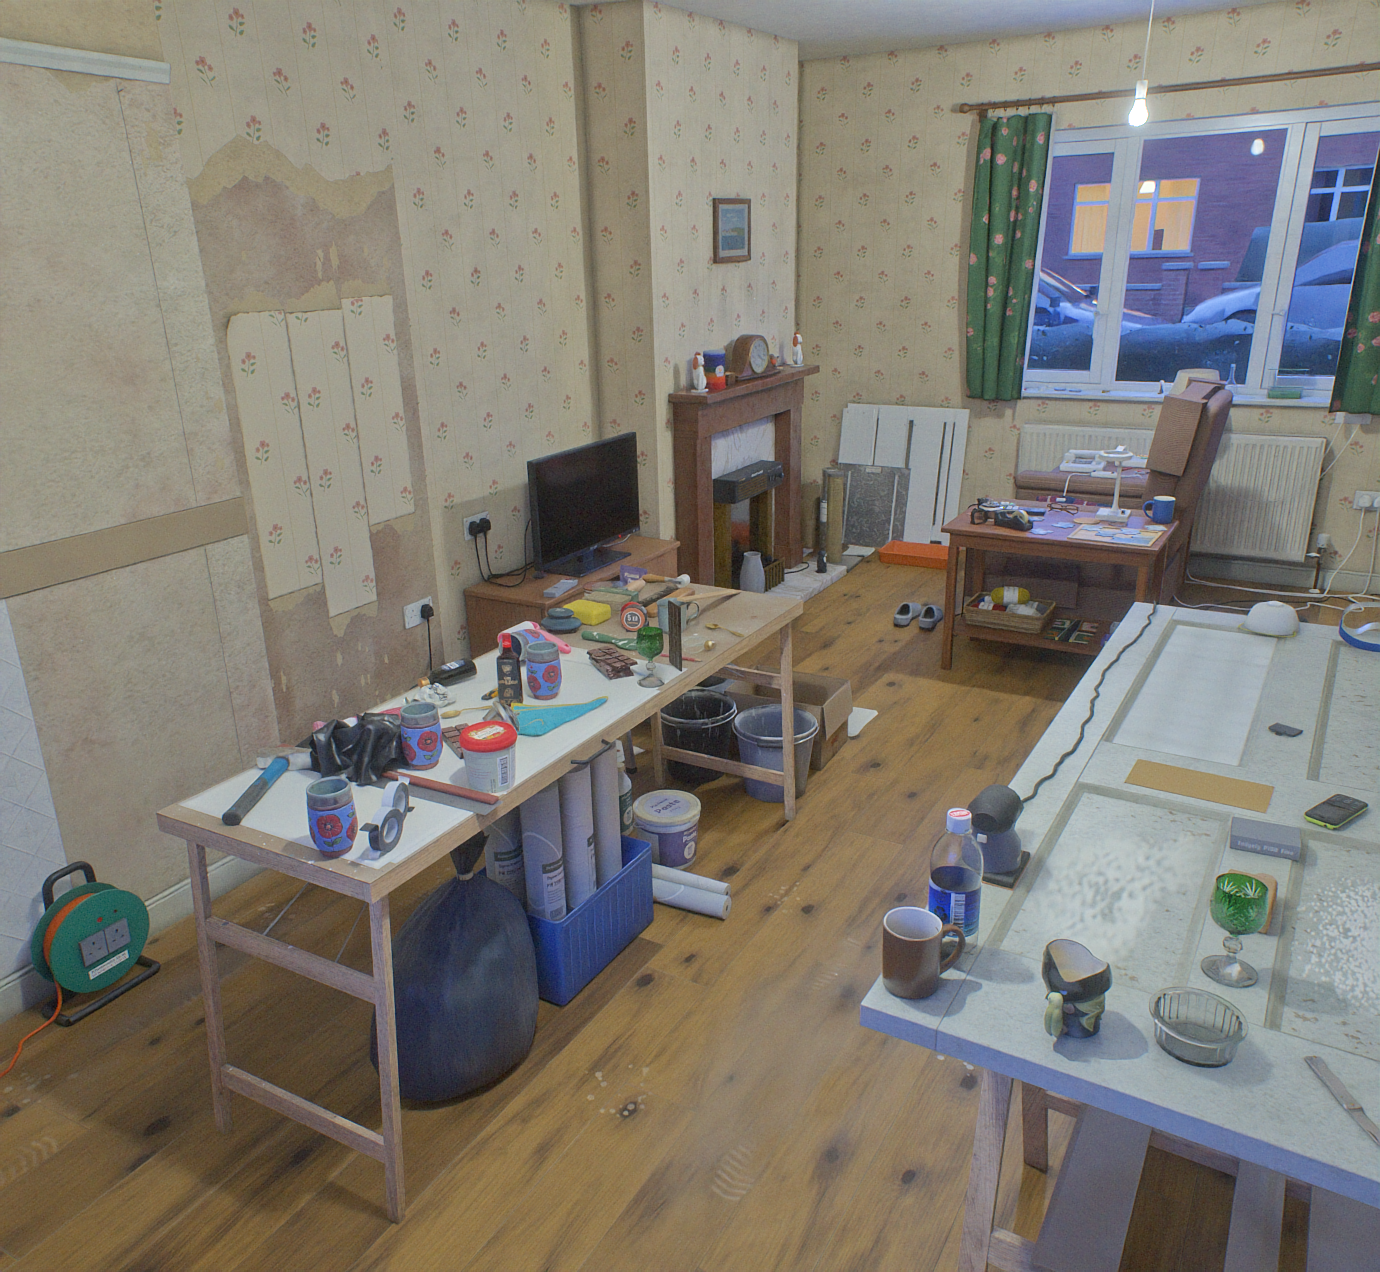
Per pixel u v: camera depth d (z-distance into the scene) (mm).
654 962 2991
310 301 3698
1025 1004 1541
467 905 2549
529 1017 2622
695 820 3386
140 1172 2389
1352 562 5724
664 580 3592
